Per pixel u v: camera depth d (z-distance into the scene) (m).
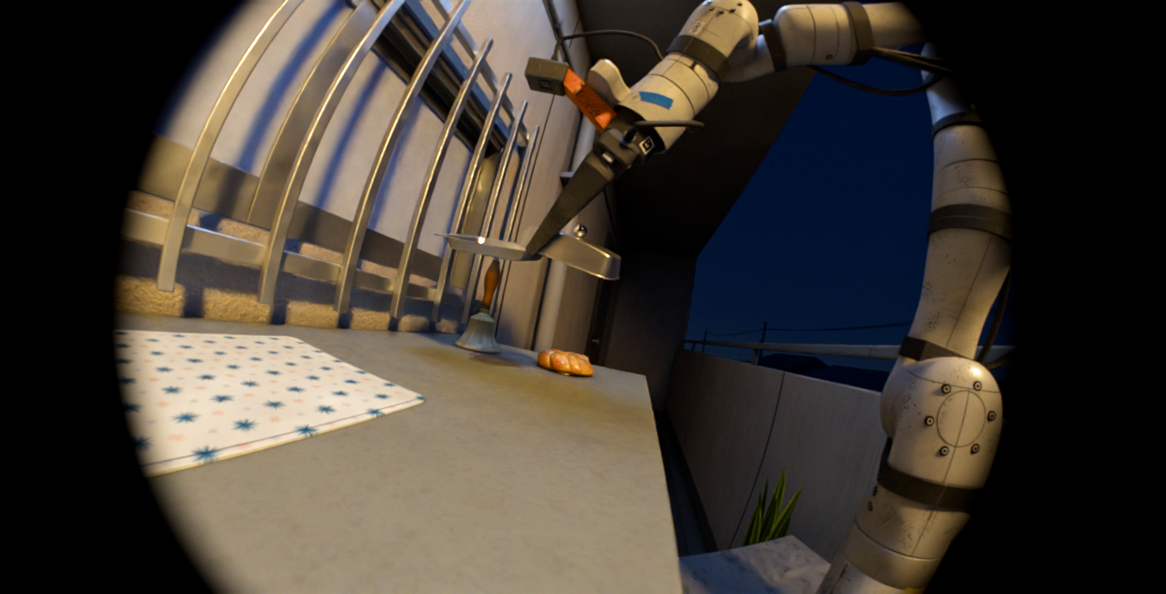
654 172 2.228
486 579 0.056
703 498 1.465
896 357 0.437
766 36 0.193
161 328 0.103
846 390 0.581
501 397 0.234
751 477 0.994
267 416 0.088
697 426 2.089
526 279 1.028
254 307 0.232
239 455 0.059
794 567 0.259
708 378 2.113
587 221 1.764
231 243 0.173
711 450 1.608
